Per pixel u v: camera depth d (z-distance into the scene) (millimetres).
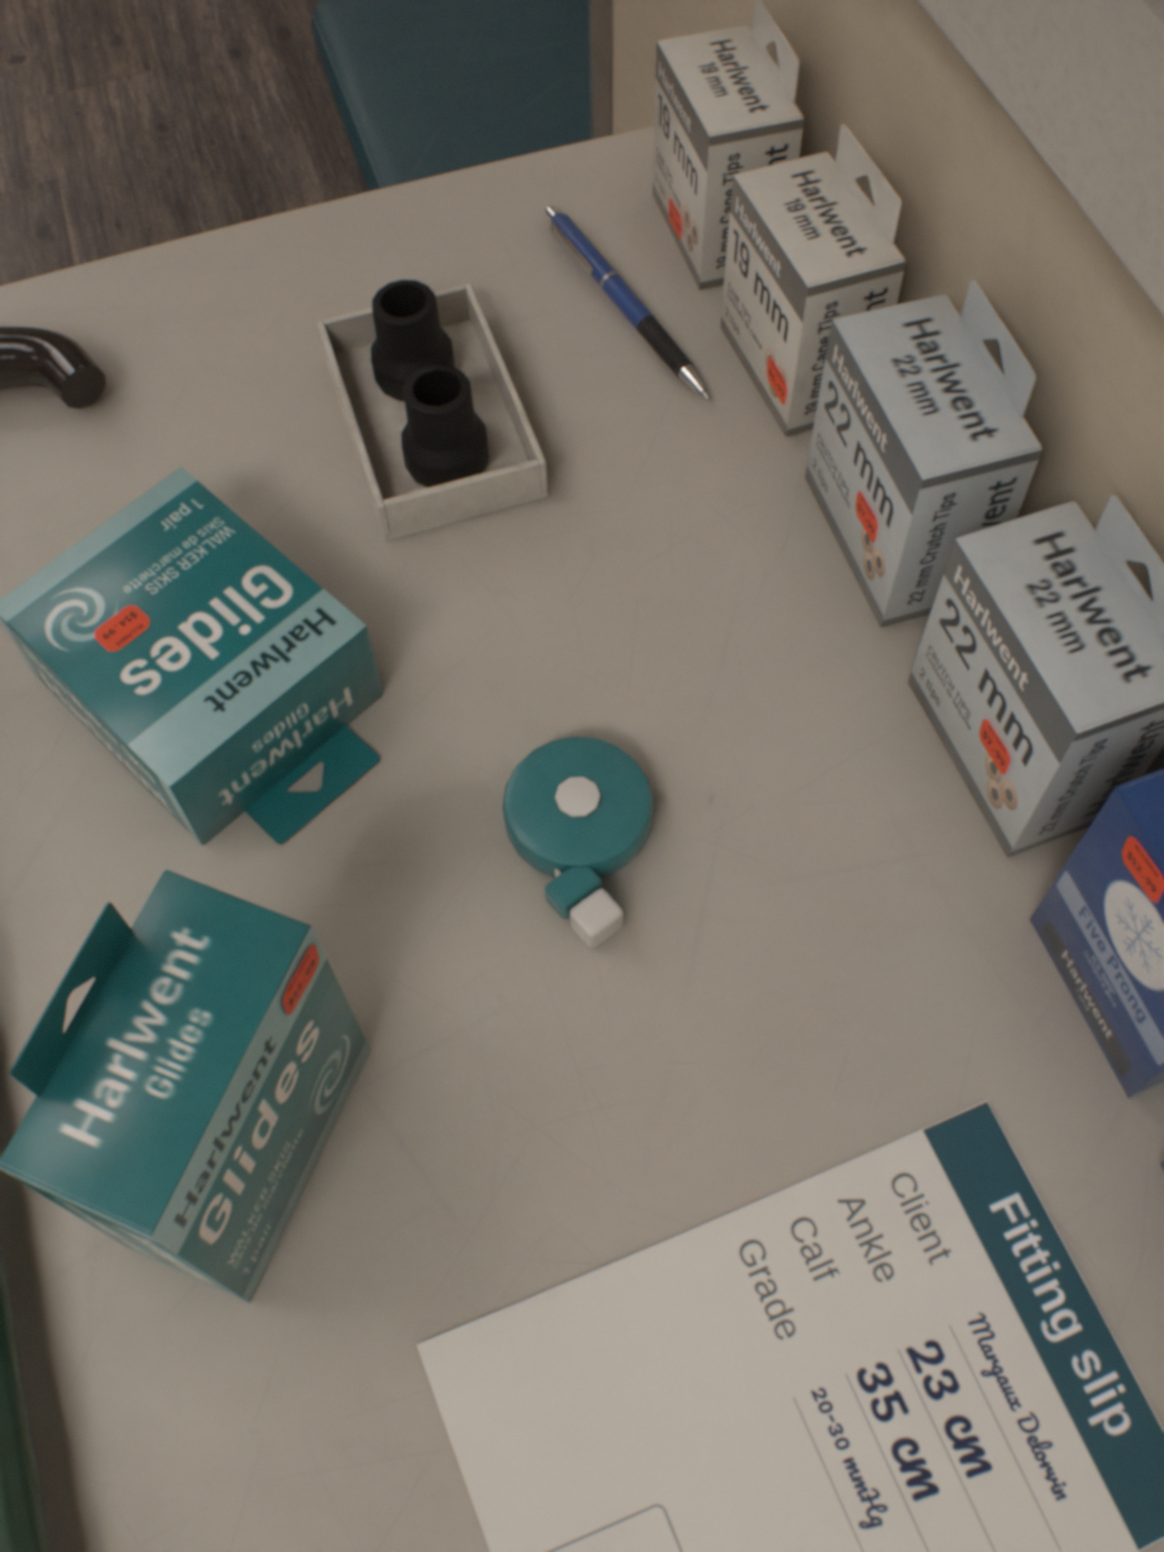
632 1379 427
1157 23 352
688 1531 406
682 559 575
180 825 523
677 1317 436
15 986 494
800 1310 436
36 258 1969
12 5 2276
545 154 696
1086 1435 416
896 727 536
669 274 653
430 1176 460
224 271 662
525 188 684
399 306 596
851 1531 405
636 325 629
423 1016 486
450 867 512
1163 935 411
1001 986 486
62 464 607
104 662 502
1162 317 423
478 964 494
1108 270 442
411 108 1384
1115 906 433
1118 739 448
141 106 2127
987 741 492
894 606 546
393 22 1454
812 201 553
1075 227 452
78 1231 453
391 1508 412
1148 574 473
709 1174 458
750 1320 435
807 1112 467
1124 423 460
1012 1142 460
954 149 511
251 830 521
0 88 2165
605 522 585
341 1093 463
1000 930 496
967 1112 464
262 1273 444
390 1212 455
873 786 524
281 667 500
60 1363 433
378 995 490
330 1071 444
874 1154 458
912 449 485
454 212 677
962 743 514
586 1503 411
